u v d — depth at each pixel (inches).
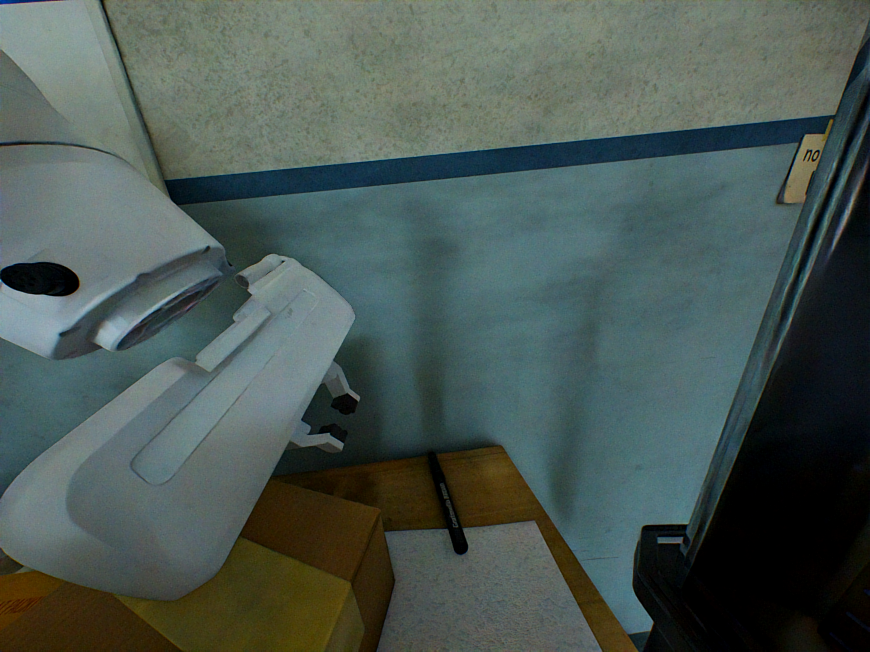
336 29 8.42
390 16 8.41
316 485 11.85
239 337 4.55
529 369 12.87
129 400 3.15
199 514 3.54
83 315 3.14
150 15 8.01
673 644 2.04
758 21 9.15
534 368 12.87
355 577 5.33
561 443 14.51
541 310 11.93
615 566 18.46
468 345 12.22
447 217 10.41
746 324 12.96
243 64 8.52
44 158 2.92
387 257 10.72
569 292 11.76
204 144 9.11
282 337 5.97
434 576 7.67
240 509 3.96
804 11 9.16
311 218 10.07
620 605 20.10
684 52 9.27
